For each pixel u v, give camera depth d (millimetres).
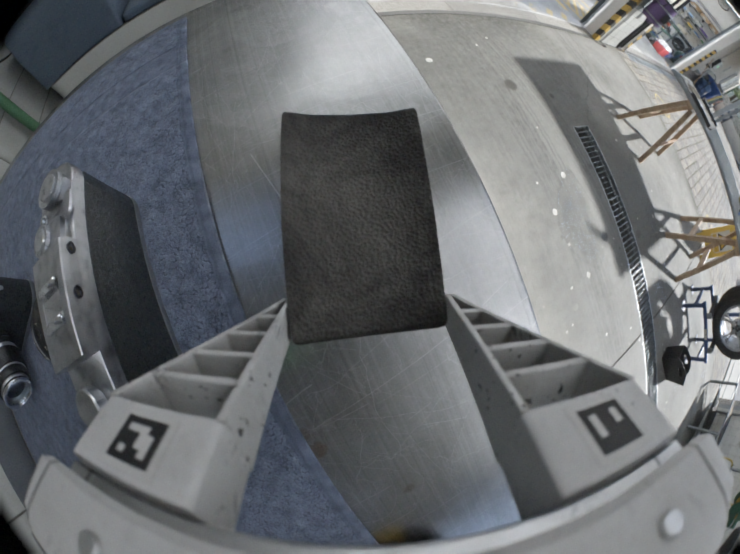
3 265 96
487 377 70
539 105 1294
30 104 159
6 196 97
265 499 137
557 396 69
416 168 115
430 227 113
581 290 1231
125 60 137
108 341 79
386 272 115
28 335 105
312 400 153
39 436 92
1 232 95
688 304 1399
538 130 1269
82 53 194
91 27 157
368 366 159
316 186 112
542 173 1243
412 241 115
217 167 153
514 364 78
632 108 1541
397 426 159
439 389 164
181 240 143
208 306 143
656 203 1454
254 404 66
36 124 190
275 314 99
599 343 1236
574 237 1247
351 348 158
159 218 141
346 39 174
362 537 144
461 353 94
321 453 150
